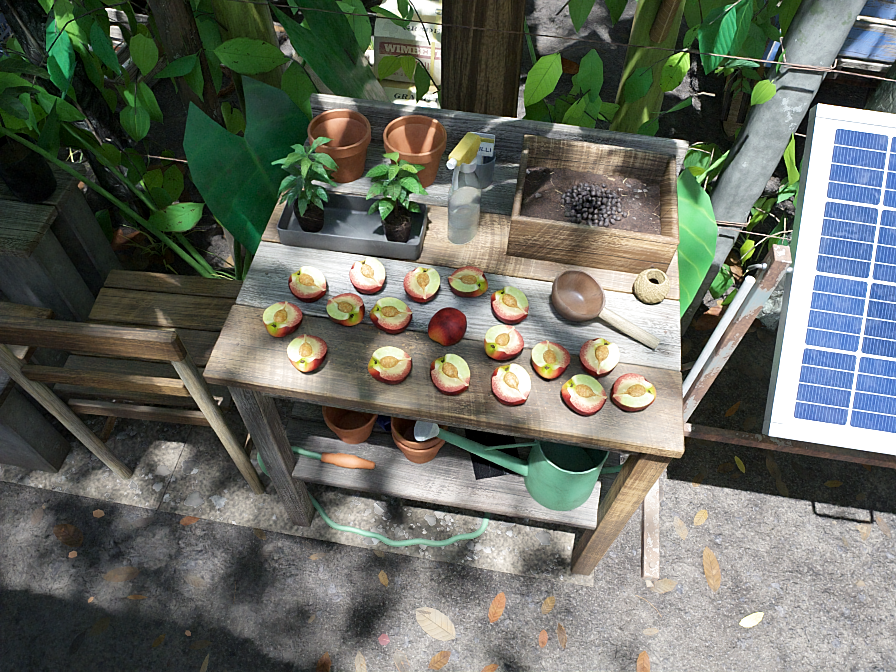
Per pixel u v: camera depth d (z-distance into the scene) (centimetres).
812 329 120.3
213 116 177.4
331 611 166.5
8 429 162.7
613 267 127.7
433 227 133.7
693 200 145.2
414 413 112.0
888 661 162.5
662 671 160.5
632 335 117.9
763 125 151.0
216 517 178.6
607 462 156.0
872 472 191.0
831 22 130.4
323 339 118.0
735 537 179.5
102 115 199.9
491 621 166.0
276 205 136.1
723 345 139.6
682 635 165.2
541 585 171.4
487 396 112.4
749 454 193.4
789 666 161.6
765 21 152.6
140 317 161.9
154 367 154.1
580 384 109.6
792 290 120.2
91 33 160.8
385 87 239.9
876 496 186.9
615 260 126.0
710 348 143.0
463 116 137.8
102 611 164.8
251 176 145.1
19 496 180.7
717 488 187.3
